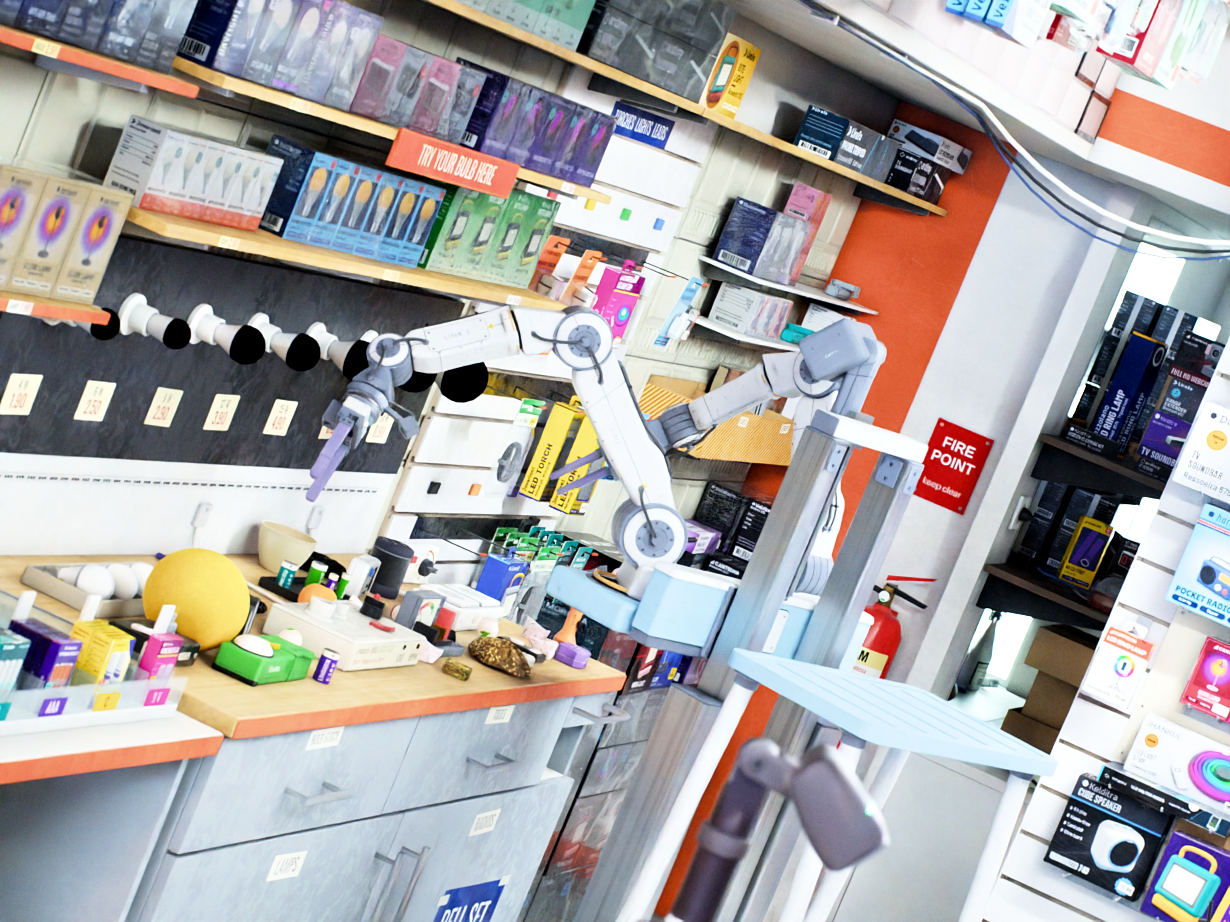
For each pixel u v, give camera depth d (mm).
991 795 7673
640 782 5057
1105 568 8190
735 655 4889
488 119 5298
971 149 7941
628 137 6339
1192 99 6997
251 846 4585
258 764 4486
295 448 5522
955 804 7700
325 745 4683
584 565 6767
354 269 4982
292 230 4896
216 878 4517
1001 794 7666
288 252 4750
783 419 7698
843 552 5210
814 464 5023
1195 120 6993
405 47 4926
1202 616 6464
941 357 7956
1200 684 6396
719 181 6992
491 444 6346
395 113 4994
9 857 4373
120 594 4672
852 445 5132
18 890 4367
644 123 6387
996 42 6028
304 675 4721
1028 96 6402
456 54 5503
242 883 4611
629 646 7043
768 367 5446
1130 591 6514
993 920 6586
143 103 4612
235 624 4570
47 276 4236
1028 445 7660
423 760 5087
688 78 6007
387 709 4811
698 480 7757
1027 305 7892
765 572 5047
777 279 7219
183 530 5266
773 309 7299
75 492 4876
